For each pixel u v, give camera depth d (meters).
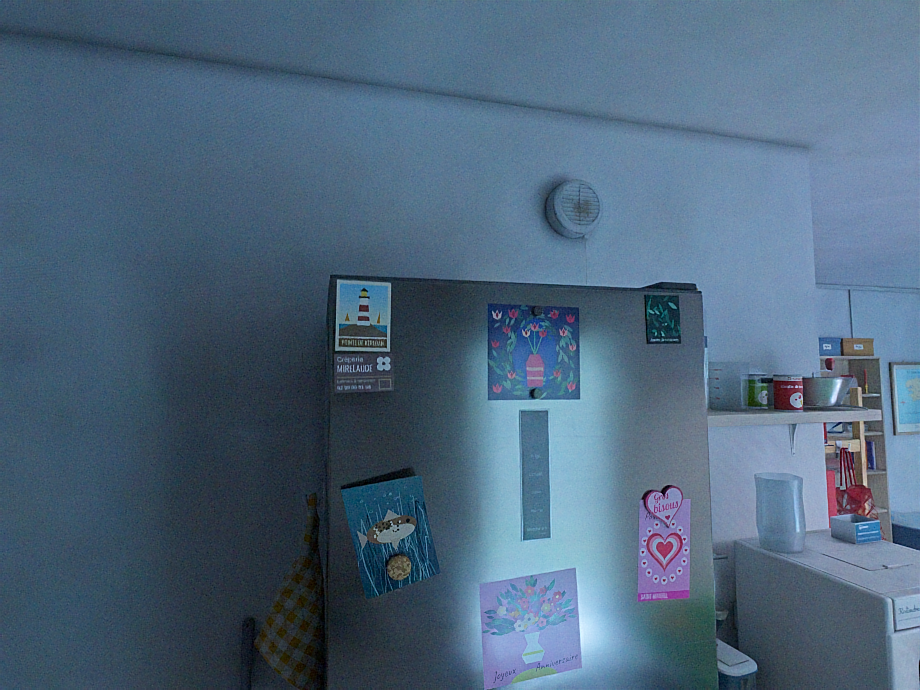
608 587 0.746
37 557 1.114
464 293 0.717
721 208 1.679
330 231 1.332
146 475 1.181
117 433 1.171
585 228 1.460
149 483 1.182
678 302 0.810
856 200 2.349
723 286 1.660
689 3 1.094
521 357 0.733
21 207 1.150
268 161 1.302
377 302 0.681
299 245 1.308
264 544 1.239
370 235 1.360
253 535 1.234
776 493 1.661
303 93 1.337
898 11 1.124
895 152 1.842
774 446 1.672
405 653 0.662
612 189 1.571
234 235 1.268
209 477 1.216
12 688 1.087
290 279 1.297
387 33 1.182
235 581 1.216
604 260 1.547
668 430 0.791
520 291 0.740
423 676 0.666
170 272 1.223
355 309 0.672
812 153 1.844
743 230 1.697
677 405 0.799
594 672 0.731
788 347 1.715
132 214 1.210
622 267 1.562
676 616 0.773
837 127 1.651
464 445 0.702
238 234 1.271
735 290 1.672
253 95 1.303
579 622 0.730
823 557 1.362
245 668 1.174
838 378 1.471
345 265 1.336
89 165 1.192
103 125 1.206
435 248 1.406
